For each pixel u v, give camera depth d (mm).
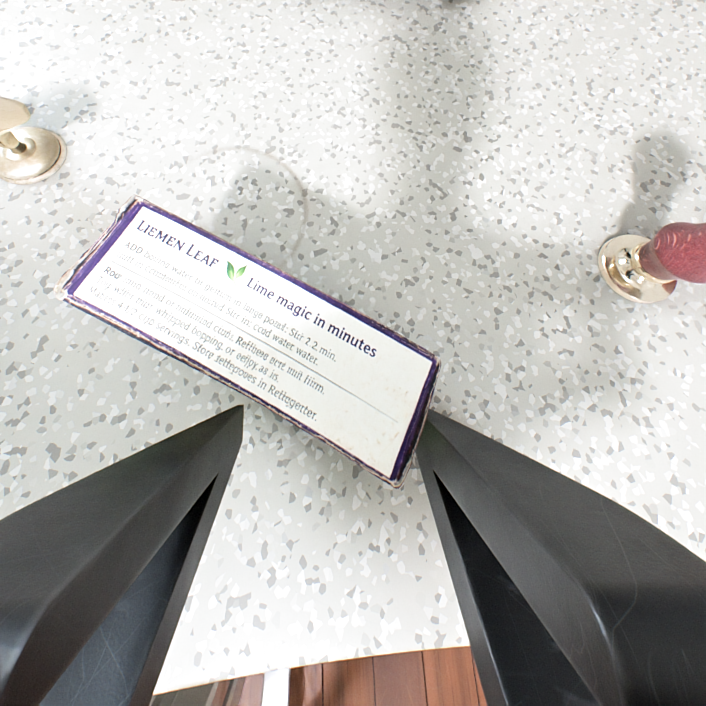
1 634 56
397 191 200
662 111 222
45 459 160
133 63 217
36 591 60
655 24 241
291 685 850
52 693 82
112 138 203
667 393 177
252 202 195
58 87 210
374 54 227
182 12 230
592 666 60
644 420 173
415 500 160
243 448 162
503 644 88
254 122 209
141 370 170
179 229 116
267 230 191
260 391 103
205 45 224
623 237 193
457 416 169
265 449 163
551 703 82
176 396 167
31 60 215
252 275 112
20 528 73
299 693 847
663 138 217
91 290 110
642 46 235
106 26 224
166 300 110
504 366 176
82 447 161
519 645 88
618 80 227
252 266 113
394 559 154
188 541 100
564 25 239
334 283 184
